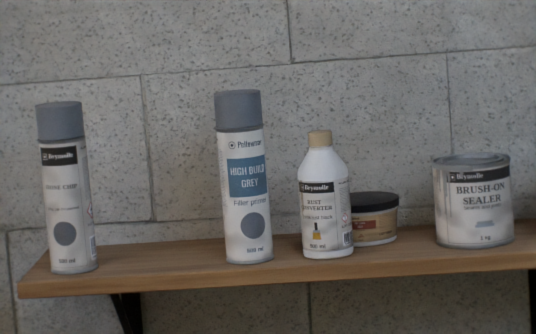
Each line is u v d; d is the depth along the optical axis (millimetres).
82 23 2334
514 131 2319
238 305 2388
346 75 2321
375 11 2304
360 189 2347
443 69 2310
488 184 2149
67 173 2177
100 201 2376
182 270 2173
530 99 2310
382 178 2342
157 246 2342
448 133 2325
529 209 2336
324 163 2153
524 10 2290
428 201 2343
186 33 2326
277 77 2328
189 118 2346
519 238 2208
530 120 2315
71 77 2348
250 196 2161
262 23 2317
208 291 2387
